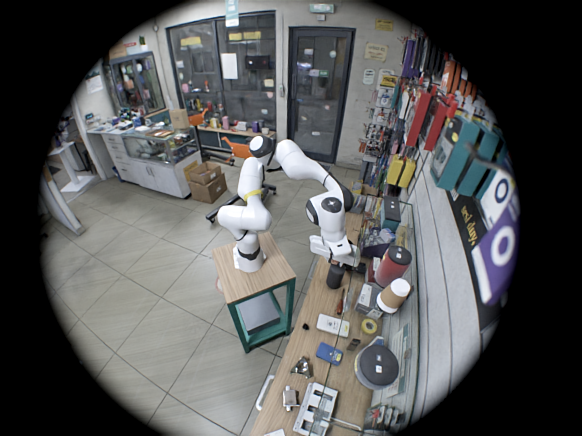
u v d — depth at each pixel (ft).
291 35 9.493
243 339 4.510
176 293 6.458
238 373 4.832
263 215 3.044
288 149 2.867
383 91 6.973
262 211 3.073
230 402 4.350
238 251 3.600
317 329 2.920
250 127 13.711
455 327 1.257
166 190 10.014
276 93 11.691
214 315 5.953
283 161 2.885
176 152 9.566
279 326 5.259
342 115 11.059
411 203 3.253
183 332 5.551
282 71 10.648
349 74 9.685
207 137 14.030
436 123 1.544
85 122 9.757
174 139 8.955
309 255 7.616
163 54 12.348
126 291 6.432
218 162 13.280
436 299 1.657
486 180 0.997
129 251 7.722
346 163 12.462
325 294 3.332
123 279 6.770
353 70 9.378
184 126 8.860
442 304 1.535
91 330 5.361
